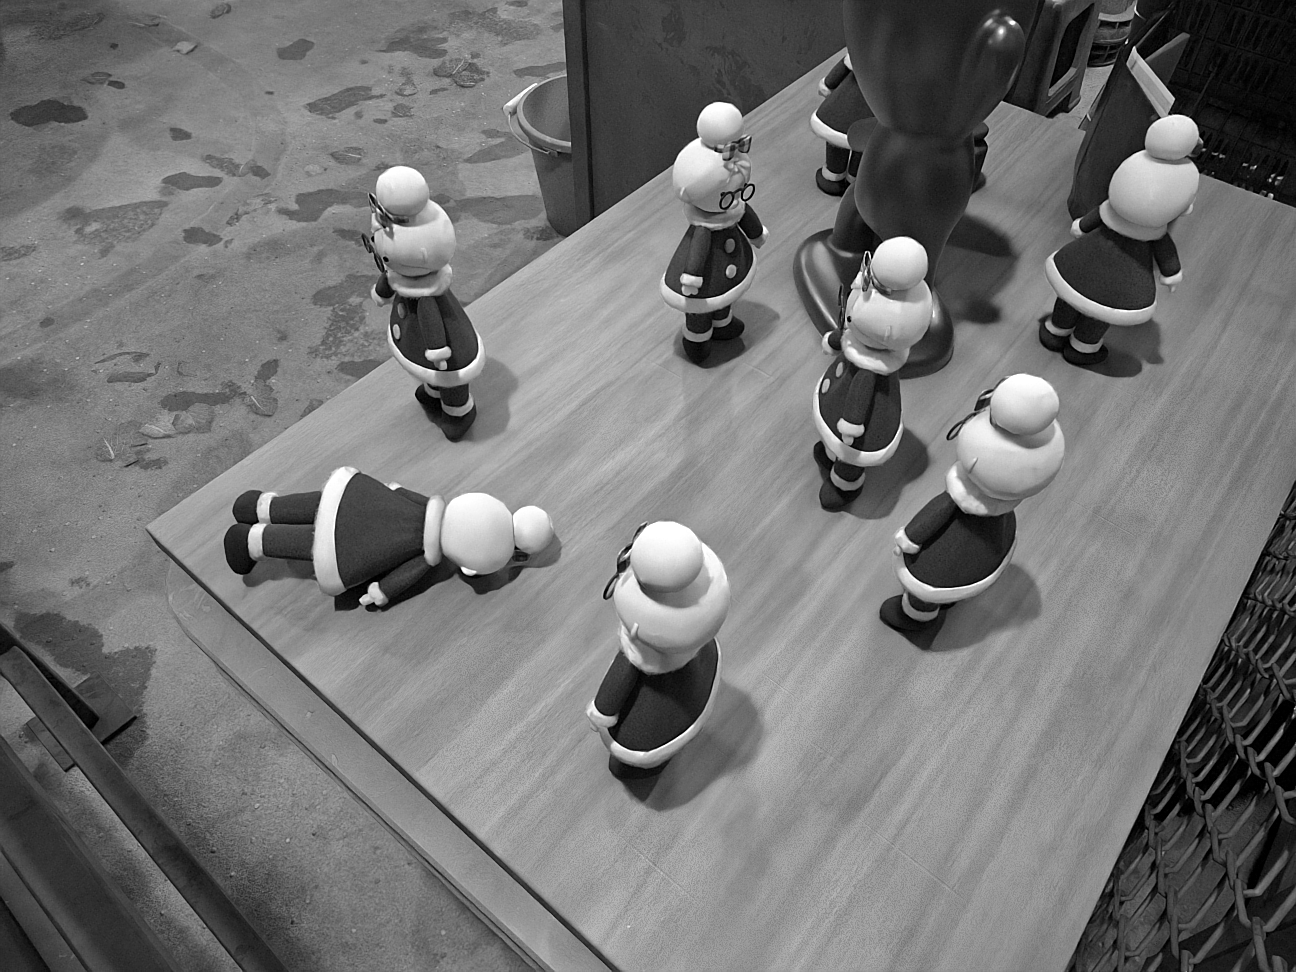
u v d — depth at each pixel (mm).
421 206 416
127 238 1495
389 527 435
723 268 504
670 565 281
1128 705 419
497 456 508
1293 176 1199
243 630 458
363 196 1574
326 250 1477
